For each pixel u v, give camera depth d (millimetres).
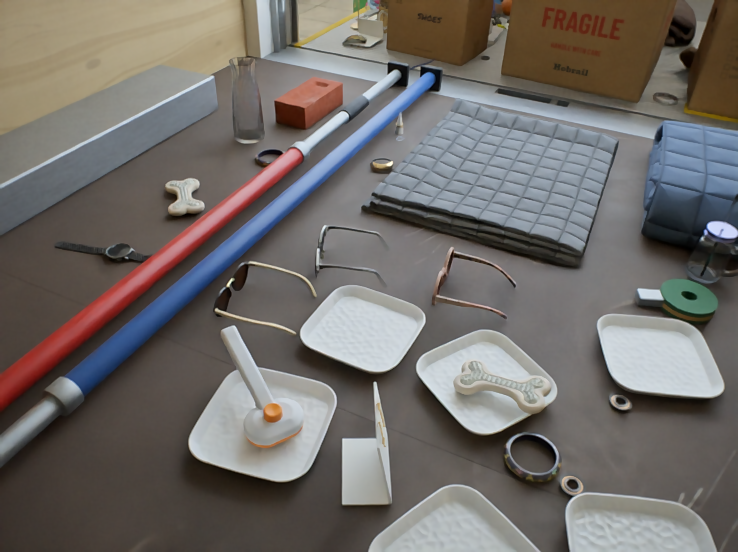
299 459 826
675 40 2428
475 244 1252
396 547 732
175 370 953
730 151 1378
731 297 1142
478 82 2001
